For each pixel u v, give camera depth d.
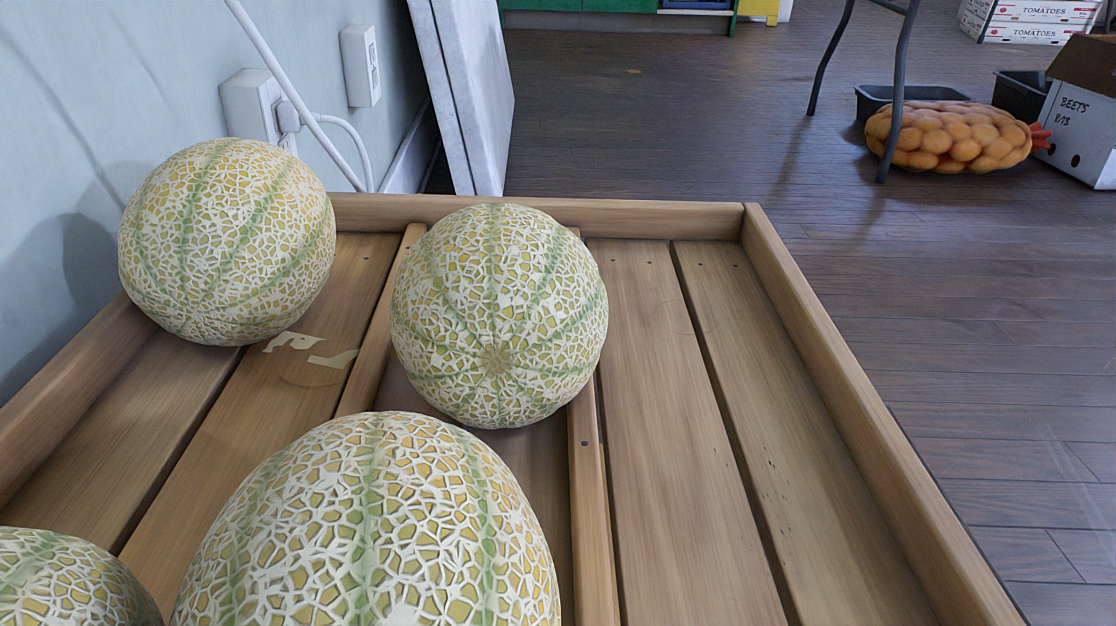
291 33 0.909
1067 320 1.367
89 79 0.511
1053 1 3.399
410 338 0.377
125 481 0.396
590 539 0.353
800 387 0.485
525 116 2.346
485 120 1.599
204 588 0.216
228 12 0.729
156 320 0.471
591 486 0.383
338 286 0.578
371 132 1.340
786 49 3.315
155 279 0.437
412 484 0.230
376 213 0.651
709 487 0.404
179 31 0.633
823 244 1.611
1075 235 1.687
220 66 0.712
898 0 4.582
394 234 0.661
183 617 0.217
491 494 0.245
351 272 0.598
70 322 0.494
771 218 1.722
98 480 0.396
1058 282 1.492
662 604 0.340
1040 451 1.056
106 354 0.458
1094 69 1.892
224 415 0.443
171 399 0.454
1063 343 1.300
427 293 0.369
